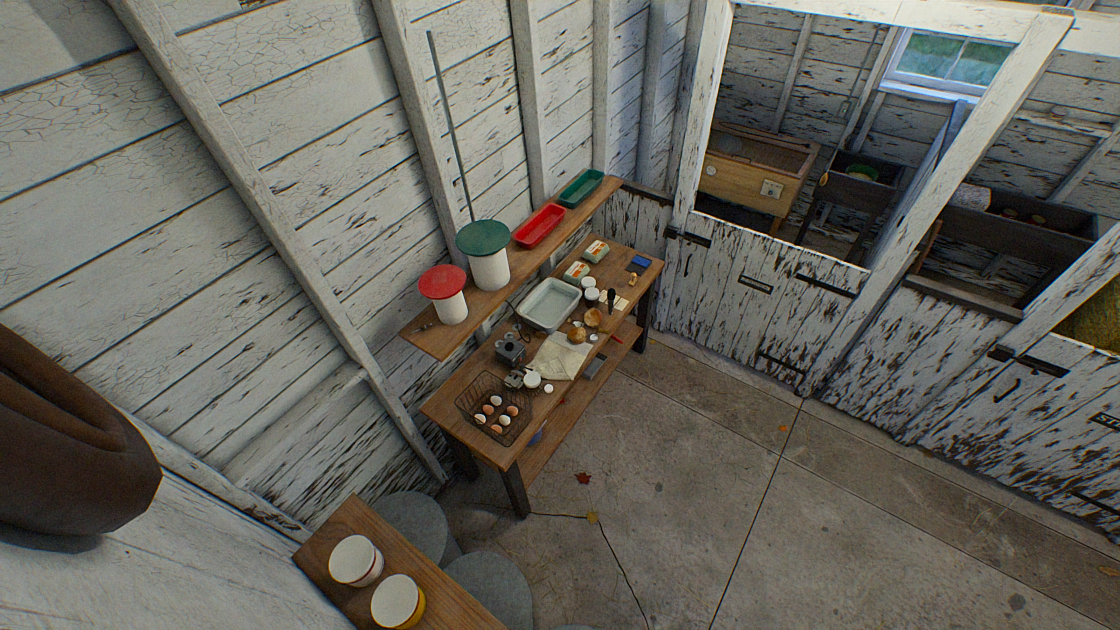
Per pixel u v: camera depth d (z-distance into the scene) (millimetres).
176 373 1319
